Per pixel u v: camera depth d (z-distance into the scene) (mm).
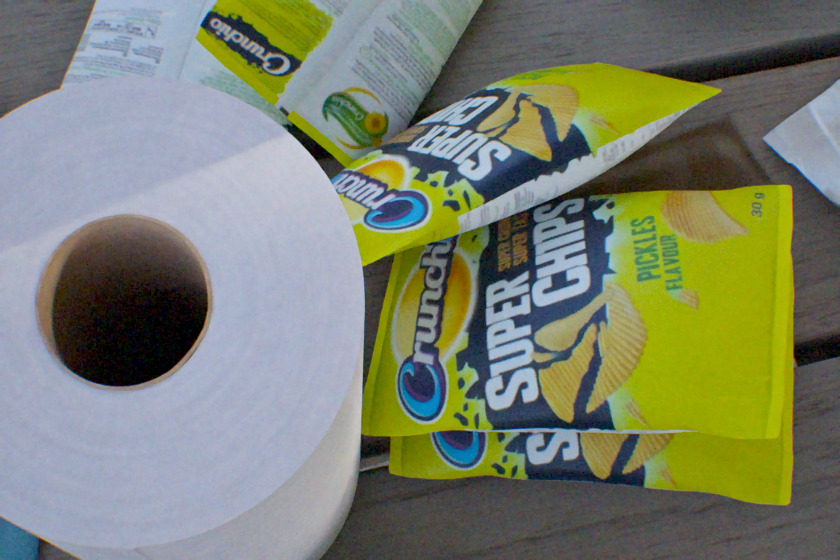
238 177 370
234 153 372
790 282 588
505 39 639
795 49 657
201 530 344
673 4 649
